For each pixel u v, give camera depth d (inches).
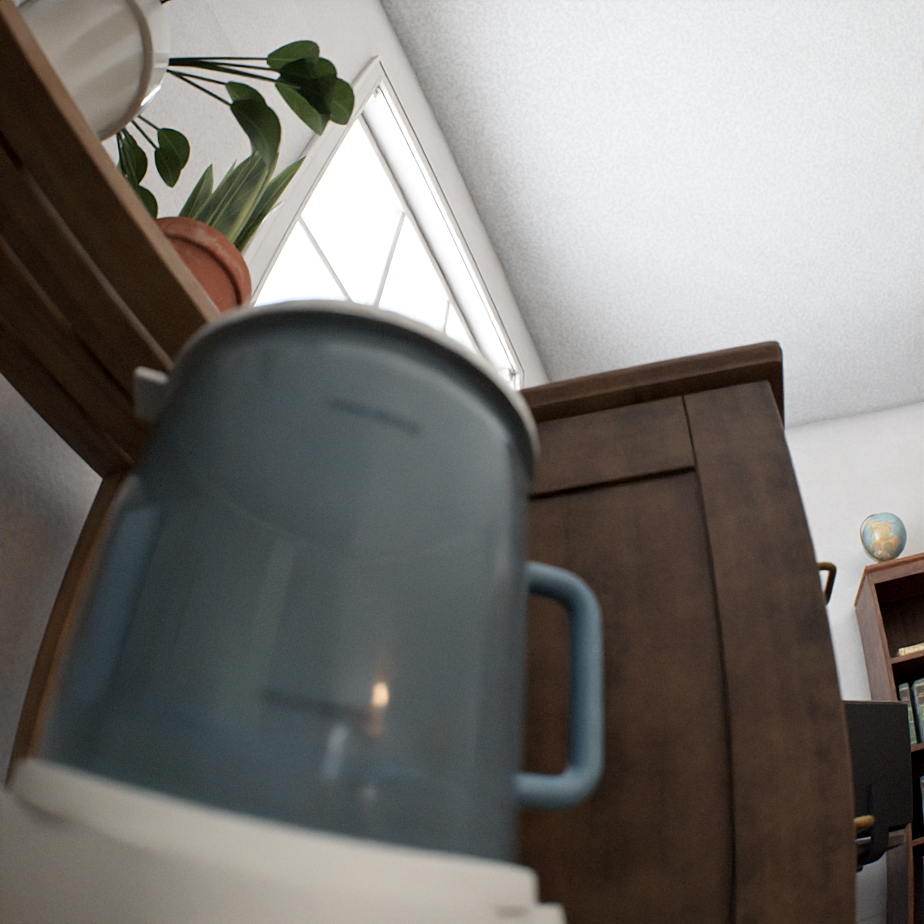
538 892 12.22
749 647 13.96
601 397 20.07
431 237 73.44
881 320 94.01
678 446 18.23
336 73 16.94
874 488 101.48
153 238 13.56
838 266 87.50
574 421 20.22
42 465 19.99
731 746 12.70
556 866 12.51
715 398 18.78
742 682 13.51
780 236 85.26
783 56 63.62
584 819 13.03
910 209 76.88
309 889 3.75
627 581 16.49
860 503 101.05
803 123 70.58
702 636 14.79
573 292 97.51
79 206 12.51
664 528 17.03
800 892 9.93
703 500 16.88
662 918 10.89
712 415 18.45
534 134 77.71
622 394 19.87
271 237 36.29
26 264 13.73
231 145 34.00
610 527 17.68
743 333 100.31
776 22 60.06
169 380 9.42
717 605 14.95
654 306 98.14
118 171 12.39
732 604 14.79
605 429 19.59
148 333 16.13
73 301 14.79
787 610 14.11
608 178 81.88
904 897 52.51
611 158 79.43
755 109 70.49
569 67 69.73
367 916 3.80
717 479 17.09
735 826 11.51
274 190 26.53
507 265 94.57
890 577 79.05
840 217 80.80
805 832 10.76
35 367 16.76
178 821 4.21
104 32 12.24
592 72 69.95
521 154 80.20
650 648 15.12
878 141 69.79
